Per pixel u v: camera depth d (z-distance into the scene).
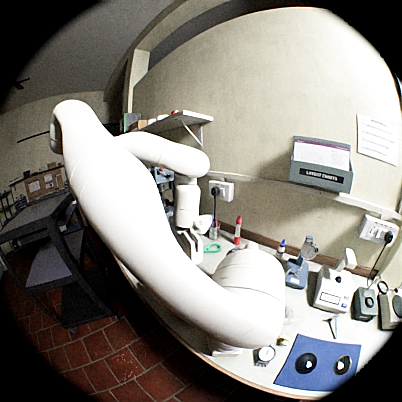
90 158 0.097
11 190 0.751
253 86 0.435
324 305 0.245
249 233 0.669
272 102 0.418
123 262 0.095
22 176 0.984
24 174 0.977
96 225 0.093
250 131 0.528
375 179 0.228
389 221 0.192
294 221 0.512
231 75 0.469
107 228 0.089
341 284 0.263
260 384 0.097
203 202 0.843
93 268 1.058
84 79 1.166
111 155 0.107
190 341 0.240
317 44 0.155
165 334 0.721
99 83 1.545
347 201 0.326
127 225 0.088
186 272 0.083
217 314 0.075
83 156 0.096
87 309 0.612
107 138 0.121
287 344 0.181
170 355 0.550
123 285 1.134
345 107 0.233
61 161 1.749
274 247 0.592
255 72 0.398
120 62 1.122
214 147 0.674
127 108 1.152
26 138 0.841
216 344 0.143
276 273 0.118
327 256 0.421
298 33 0.168
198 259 0.347
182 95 0.693
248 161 0.581
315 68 0.234
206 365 0.487
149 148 0.251
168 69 0.685
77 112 0.120
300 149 0.385
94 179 0.092
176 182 0.361
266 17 0.182
